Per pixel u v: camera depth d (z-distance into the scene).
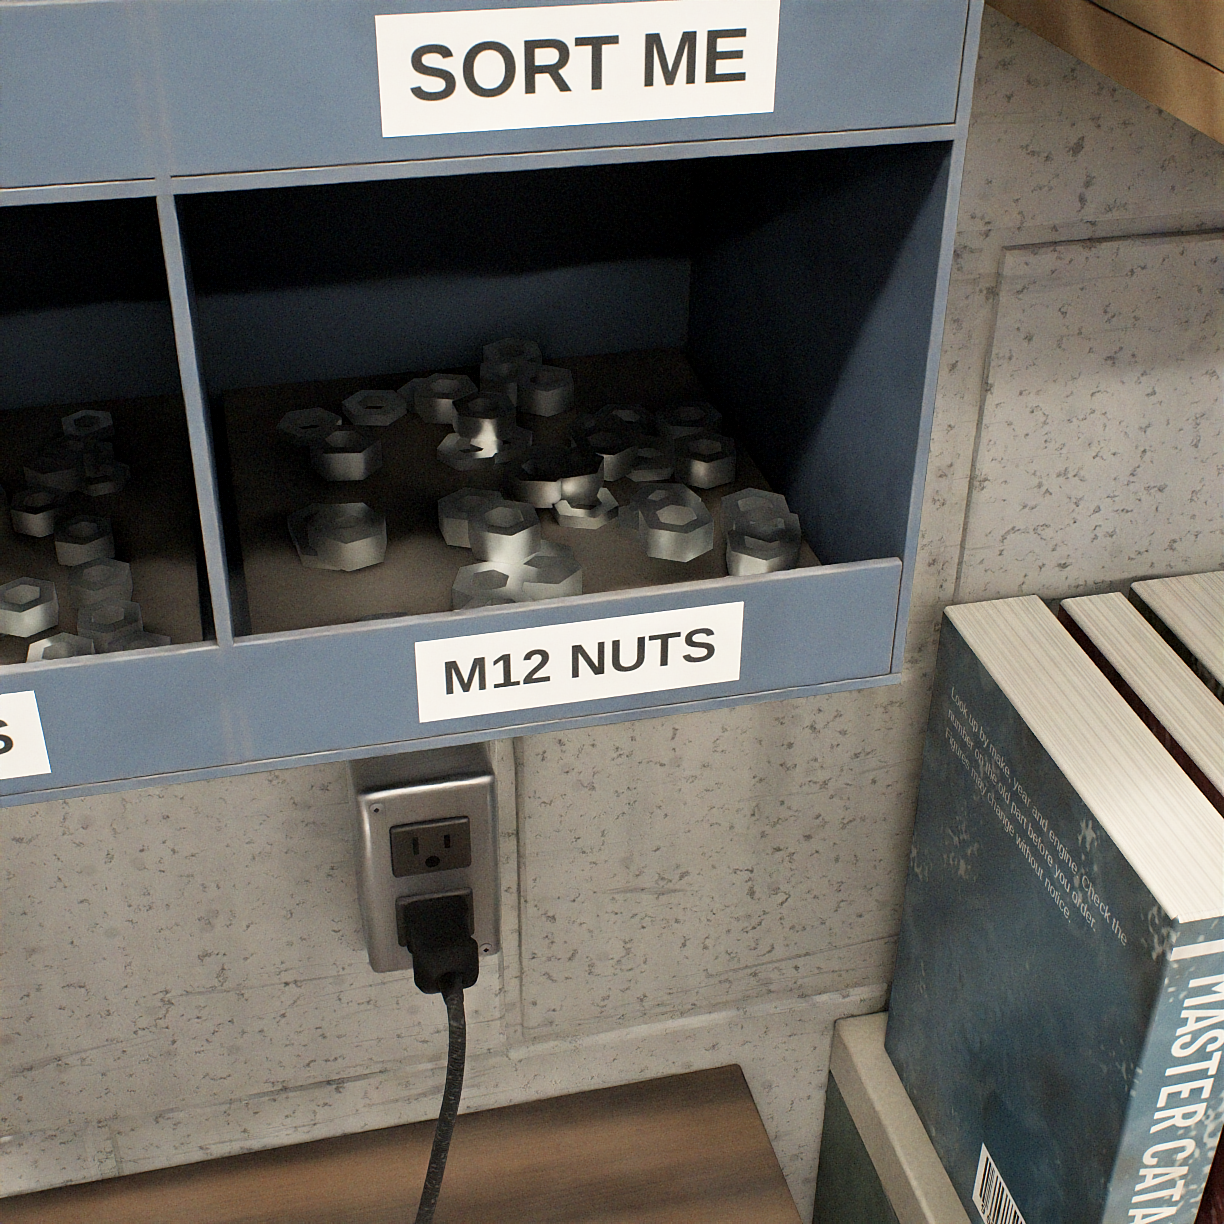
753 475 0.579
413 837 0.707
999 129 0.662
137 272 0.605
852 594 0.481
